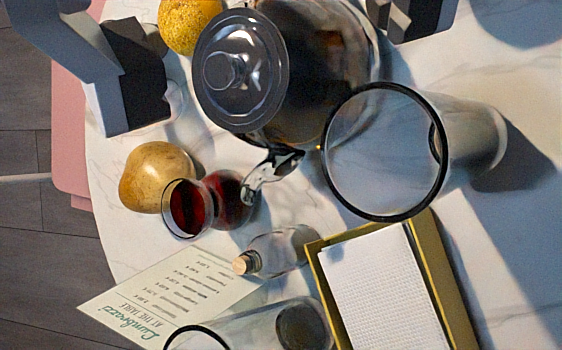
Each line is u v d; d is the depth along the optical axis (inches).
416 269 22.40
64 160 51.39
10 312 89.74
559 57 20.59
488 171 22.16
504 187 21.93
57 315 84.23
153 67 5.56
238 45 21.26
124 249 32.34
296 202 26.51
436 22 6.72
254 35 20.90
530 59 21.06
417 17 6.55
